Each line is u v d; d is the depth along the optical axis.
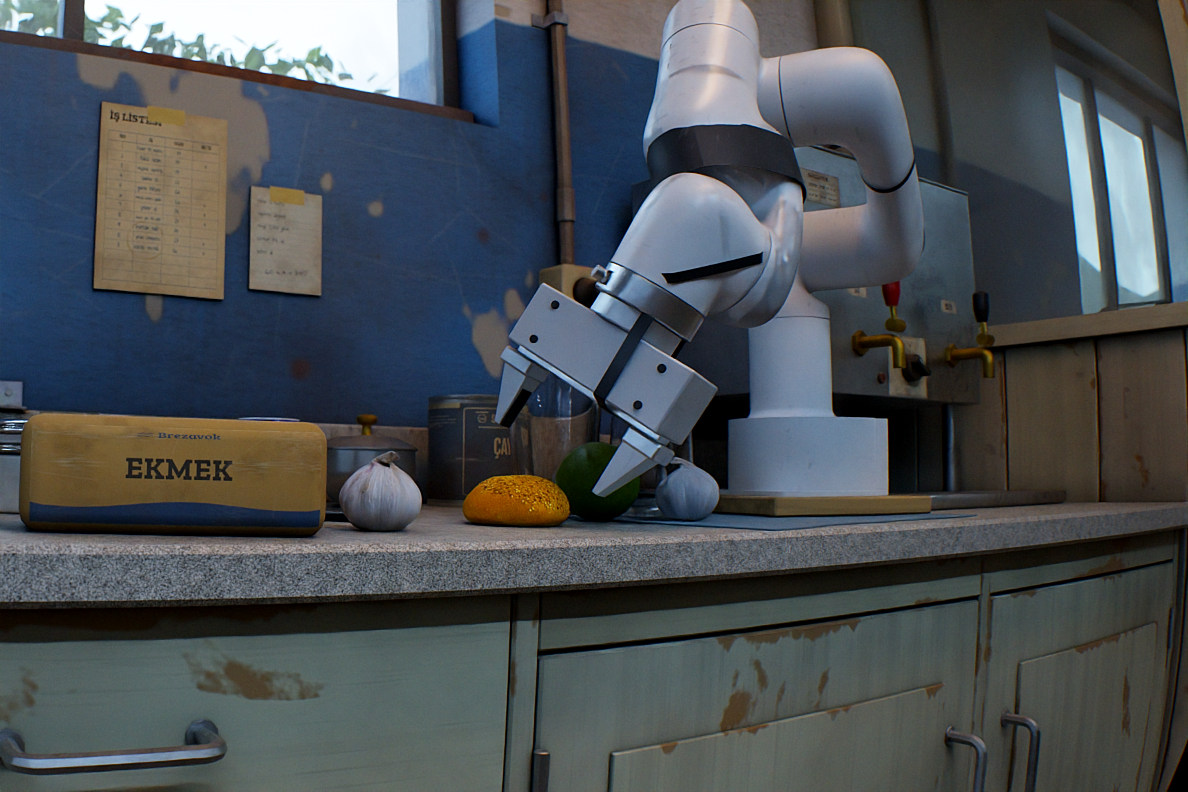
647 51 1.362
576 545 0.549
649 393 0.622
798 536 0.617
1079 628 0.808
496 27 1.266
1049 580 0.788
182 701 0.489
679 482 0.724
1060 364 1.111
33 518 0.520
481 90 1.293
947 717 0.713
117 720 0.477
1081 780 0.800
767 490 0.858
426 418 1.180
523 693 0.559
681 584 0.609
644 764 0.584
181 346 1.081
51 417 0.528
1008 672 0.752
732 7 0.709
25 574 0.442
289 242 1.130
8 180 1.029
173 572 0.466
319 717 0.513
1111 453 1.035
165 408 1.069
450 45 1.347
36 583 0.444
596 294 1.185
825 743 0.647
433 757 0.535
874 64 0.696
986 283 1.656
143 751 0.445
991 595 0.756
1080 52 2.031
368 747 0.522
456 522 0.728
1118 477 1.023
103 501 0.523
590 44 1.323
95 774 0.471
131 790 0.476
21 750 0.458
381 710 0.526
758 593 0.635
